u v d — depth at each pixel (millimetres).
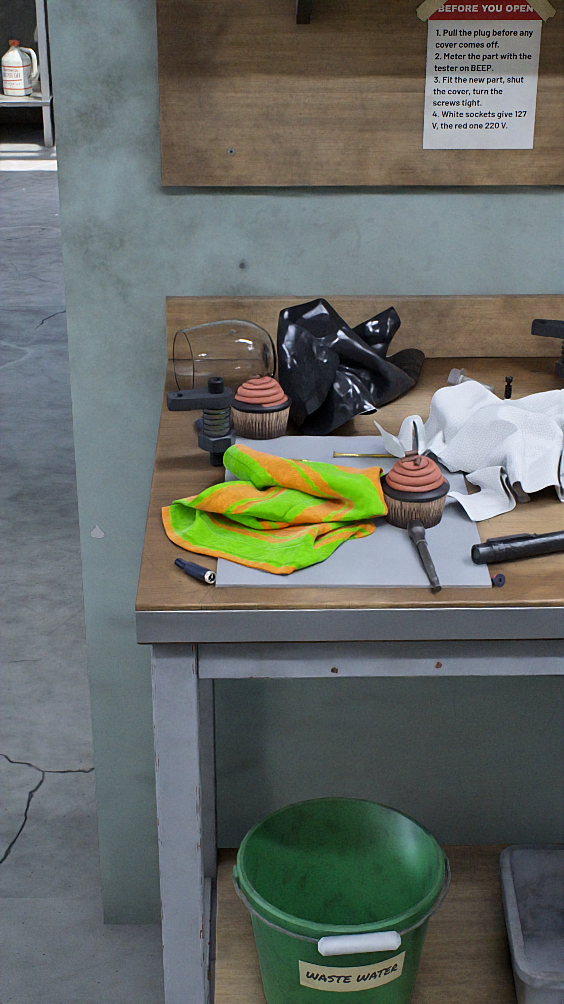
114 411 1842
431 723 2049
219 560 1318
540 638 1275
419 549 1324
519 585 1284
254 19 1631
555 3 1631
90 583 1944
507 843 2140
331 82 1661
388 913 1854
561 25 1641
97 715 2031
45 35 6824
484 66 1656
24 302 4872
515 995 1826
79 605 3047
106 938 2158
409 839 1804
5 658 2859
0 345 4489
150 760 2064
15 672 2813
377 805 1825
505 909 1790
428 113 1677
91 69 1667
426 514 1367
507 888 1808
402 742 2062
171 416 1633
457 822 2122
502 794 2103
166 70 1652
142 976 2089
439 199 1739
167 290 1778
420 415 1637
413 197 1737
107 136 1699
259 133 1683
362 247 1761
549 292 1790
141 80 1673
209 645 1299
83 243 1751
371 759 2073
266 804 2101
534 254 1770
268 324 1780
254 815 2109
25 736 2622
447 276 1779
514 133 1689
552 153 1701
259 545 1340
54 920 2192
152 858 2137
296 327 1602
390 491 1367
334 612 1258
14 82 7004
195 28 1633
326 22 1634
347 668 1313
